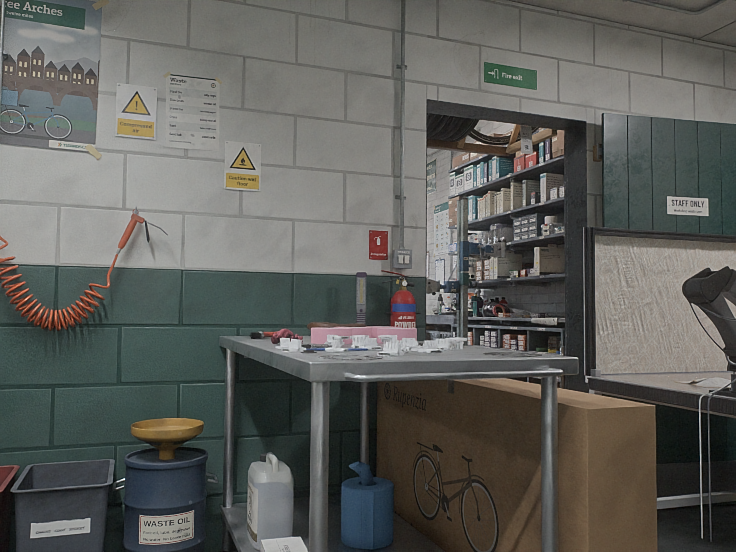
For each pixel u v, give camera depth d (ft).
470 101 9.990
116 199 8.136
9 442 7.594
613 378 7.992
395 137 9.517
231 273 8.585
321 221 9.064
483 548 6.267
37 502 6.549
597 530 4.893
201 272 8.450
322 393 4.343
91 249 8.002
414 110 9.650
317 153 9.089
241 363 8.577
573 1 10.343
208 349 8.436
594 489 4.901
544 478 4.970
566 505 5.107
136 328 8.141
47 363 7.774
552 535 4.922
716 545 8.815
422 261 9.575
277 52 8.954
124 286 8.114
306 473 8.810
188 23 8.556
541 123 10.872
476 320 18.685
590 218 10.680
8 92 7.756
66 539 6.641
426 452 7.521
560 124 10.918
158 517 7.118
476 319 17.283
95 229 8.029
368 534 6.784
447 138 11.924
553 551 4.916
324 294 9.021
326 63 9.200
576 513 4.991
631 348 8.613
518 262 16.448
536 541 5.465
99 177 8.079
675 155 10.744
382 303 9.319
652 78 11.293
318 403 4.337
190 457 7.635
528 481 5.598
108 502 7.933
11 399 7.623
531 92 10.392
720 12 10.666
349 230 9.196
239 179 8.674
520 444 5.728
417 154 9.628
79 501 6.684
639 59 11.209
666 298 8.839
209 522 8.333
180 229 8.388
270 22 8.941
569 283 11.025
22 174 7.778
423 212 9.617
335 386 9.014
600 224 10.745
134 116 8.246
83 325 7.935
